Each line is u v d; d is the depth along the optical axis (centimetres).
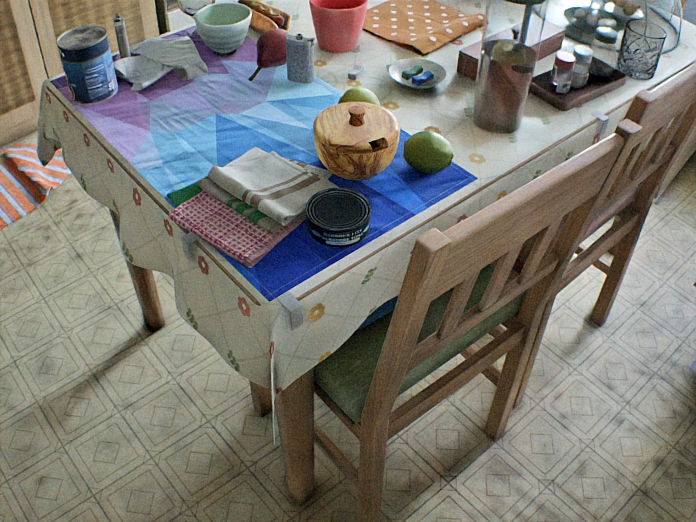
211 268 86.4
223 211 89.0
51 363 157.6
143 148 101.2
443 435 147.2
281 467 141.0
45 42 205.6
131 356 160.0
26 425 145.1
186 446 143.6
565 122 109.2
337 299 85.9
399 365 85.0
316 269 83.9
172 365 158.6
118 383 154.4
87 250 185.2
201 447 143.6
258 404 145.6
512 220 76.0
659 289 179.4
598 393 155.3
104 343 162.5
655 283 181.0
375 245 87.2
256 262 84.2
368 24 131.1
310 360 87.5
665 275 183.3
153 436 145.0
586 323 170.4
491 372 136.2
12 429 144.1
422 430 148.1
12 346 160.7
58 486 135.1
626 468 141.3
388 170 98.1
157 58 117.7
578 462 142.5
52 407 148.9
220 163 98.6
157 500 134.4
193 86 114.2
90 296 173.1
